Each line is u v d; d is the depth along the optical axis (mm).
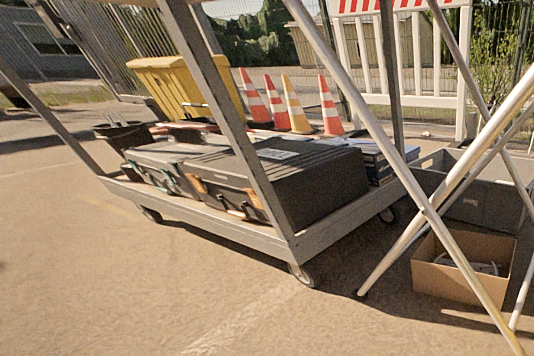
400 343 689
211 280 896
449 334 710
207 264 968
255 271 933
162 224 1212
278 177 626
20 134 2831
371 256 998
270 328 732
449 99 2041
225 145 956
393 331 720
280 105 2703
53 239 1117
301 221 709
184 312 782
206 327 737
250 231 701
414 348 677
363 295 800
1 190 1562
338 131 2551
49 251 1045
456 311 775
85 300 826
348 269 936
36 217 1280
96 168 1030
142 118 3590
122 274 926
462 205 1143
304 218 715
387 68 794
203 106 1948
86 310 792
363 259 983
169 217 1265
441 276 754
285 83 2435
